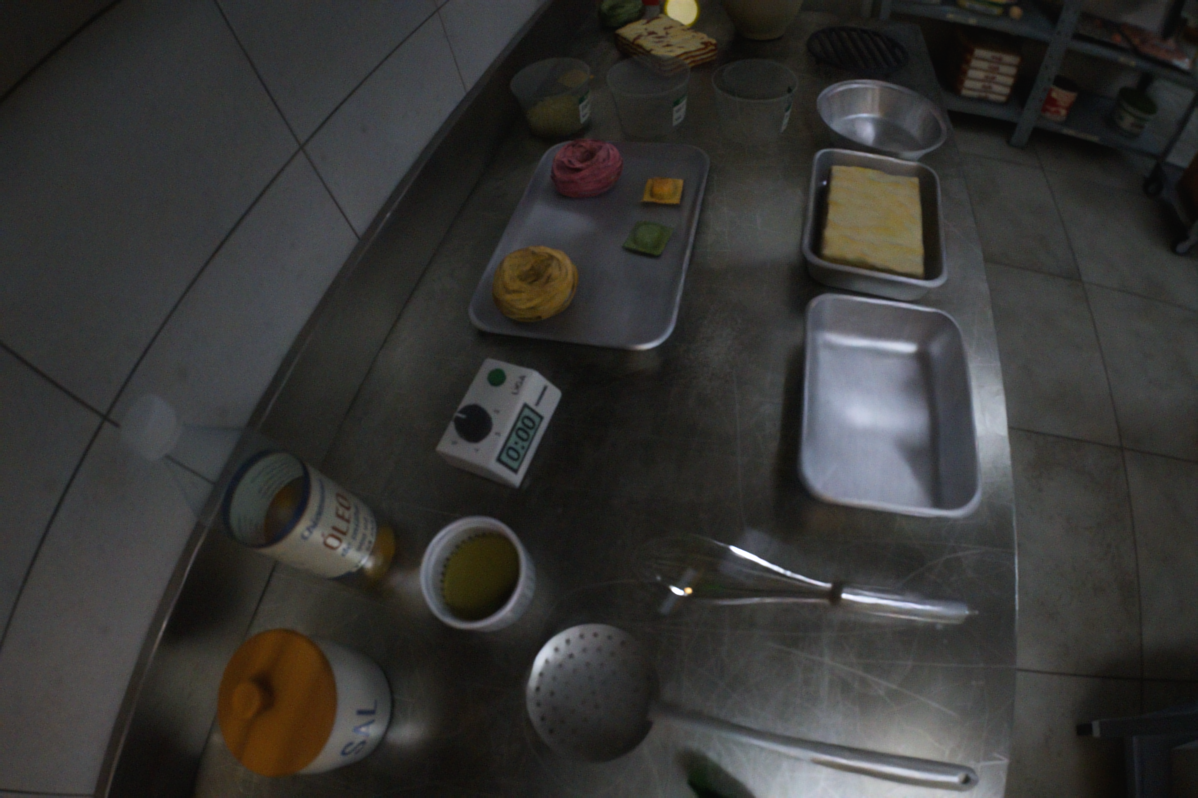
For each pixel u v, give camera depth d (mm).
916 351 498
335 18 443
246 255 419
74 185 260
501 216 686
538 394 502
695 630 404
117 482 328
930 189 565
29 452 258
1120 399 1303
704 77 806
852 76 769
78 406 292
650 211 650
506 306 565
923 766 321
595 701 384
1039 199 1748
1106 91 1846
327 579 420
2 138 203
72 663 286
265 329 455
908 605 366
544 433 512
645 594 424
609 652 400
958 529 410
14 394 244
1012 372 1408
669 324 533
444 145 639
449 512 484
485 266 641
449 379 561
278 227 447
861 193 568
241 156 389
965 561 396
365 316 561
